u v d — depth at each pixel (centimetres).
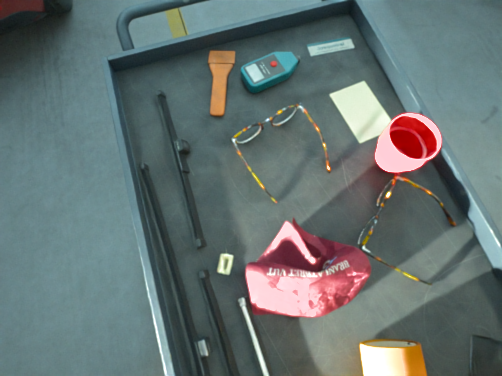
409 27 175.0
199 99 59.9
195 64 62.7
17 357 122.0
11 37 176.3
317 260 42.9
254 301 46.3
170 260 48.5
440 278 48.5
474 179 144.4
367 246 50.3
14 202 143.4
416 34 173.3
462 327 46.1
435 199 49.6
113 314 126.9
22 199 143.8
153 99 60.0
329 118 58.2
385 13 178.6
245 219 52.0
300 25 65.7
